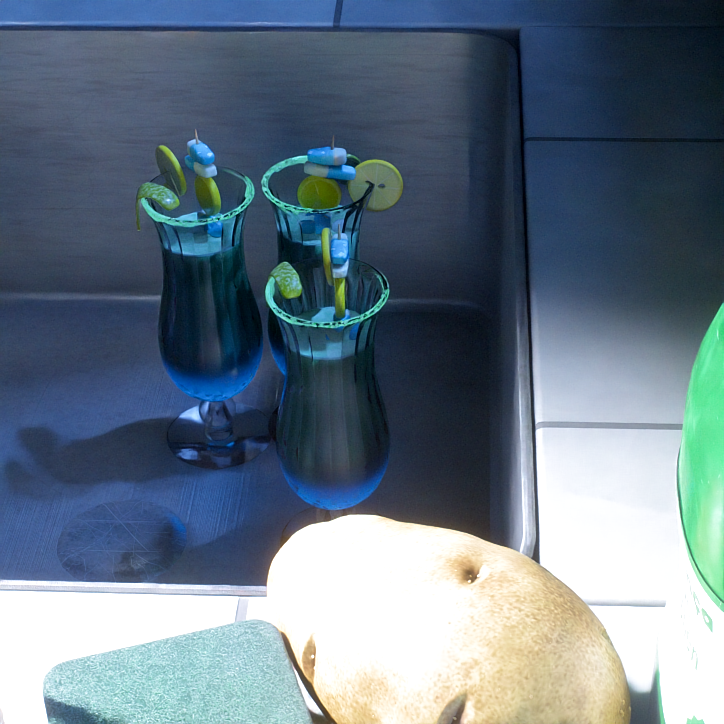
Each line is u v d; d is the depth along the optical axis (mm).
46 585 520
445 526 781
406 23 835
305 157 779
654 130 741
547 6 846
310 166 747
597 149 729
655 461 560
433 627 418
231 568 762
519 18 836
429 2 853
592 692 415
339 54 840
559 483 552
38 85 860
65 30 841
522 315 631
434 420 845
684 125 744
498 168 857
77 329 916
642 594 510
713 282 644
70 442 837
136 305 932
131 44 843
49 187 895
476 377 873
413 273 914
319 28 834
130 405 861
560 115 754
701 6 842
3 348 903
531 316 631
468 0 854
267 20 840
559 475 555
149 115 866
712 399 359
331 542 459
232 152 876
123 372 883
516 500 604
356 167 756
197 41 840
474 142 862
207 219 737
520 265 658
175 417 852
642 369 601
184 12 850
